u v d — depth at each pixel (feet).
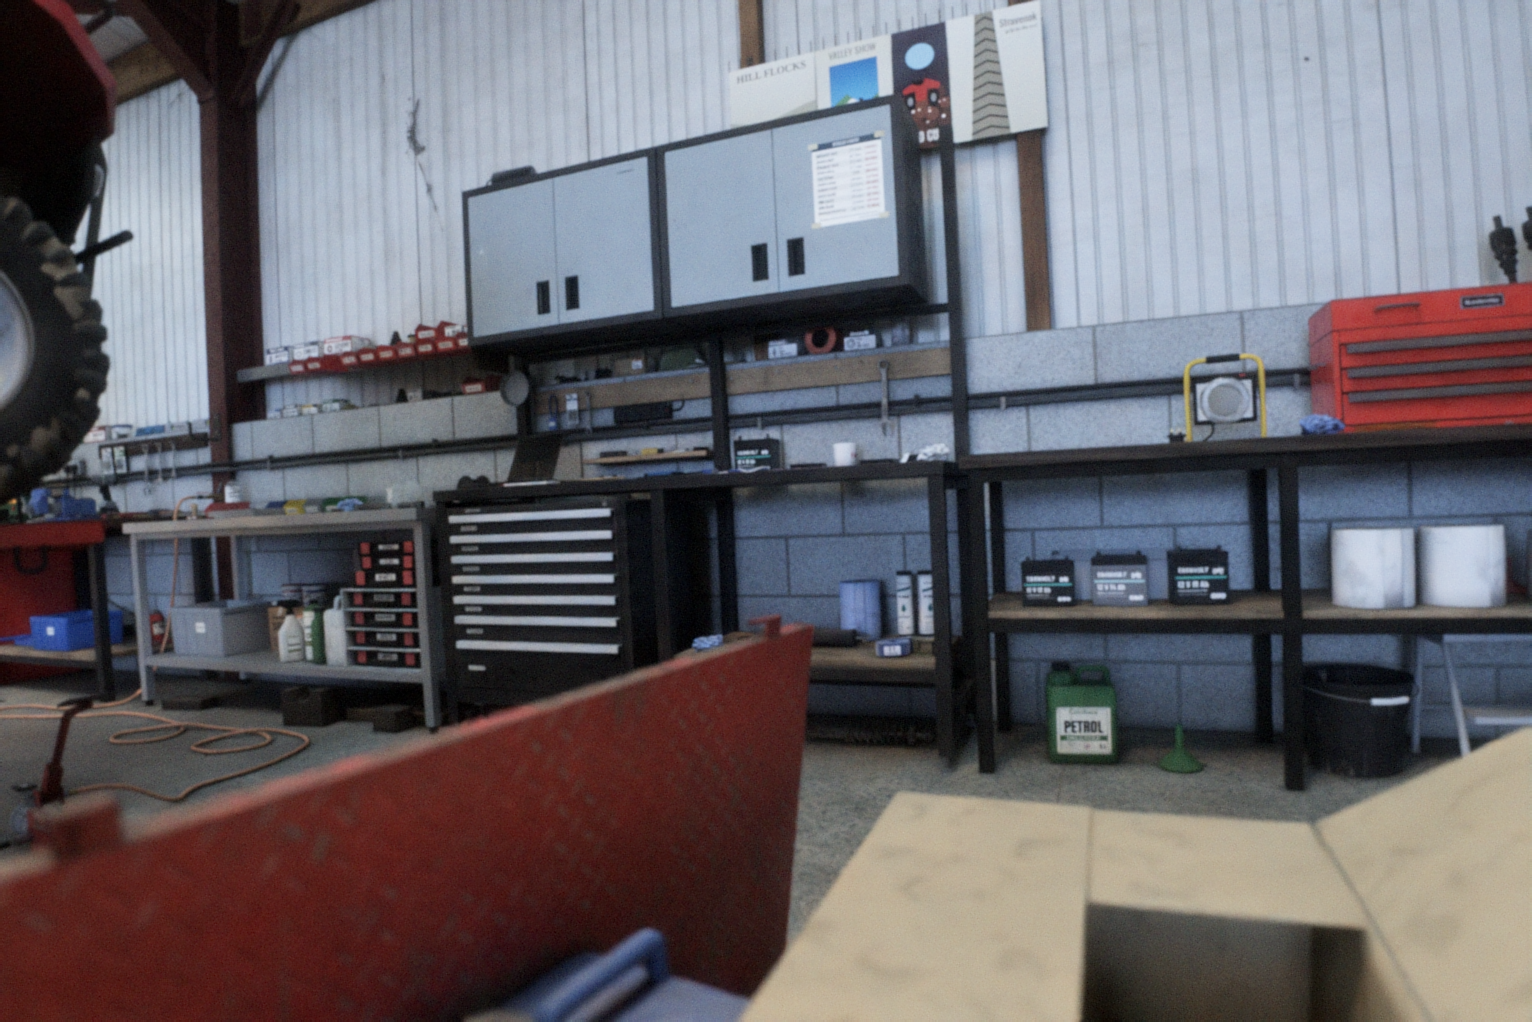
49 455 4.678
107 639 12.807
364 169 13.748
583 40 12.119
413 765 2.377
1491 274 8.298
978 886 3.109
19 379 4.571
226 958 1.949
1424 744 7.950
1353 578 6.993
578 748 2.984
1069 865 3.238
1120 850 3.378
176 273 15.608
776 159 9.125
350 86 13.817
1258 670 8.376
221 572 14.239
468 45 12.883
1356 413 7.089
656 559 9.138
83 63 5.179
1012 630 7.847
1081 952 2.611
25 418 4.552
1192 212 9.324
